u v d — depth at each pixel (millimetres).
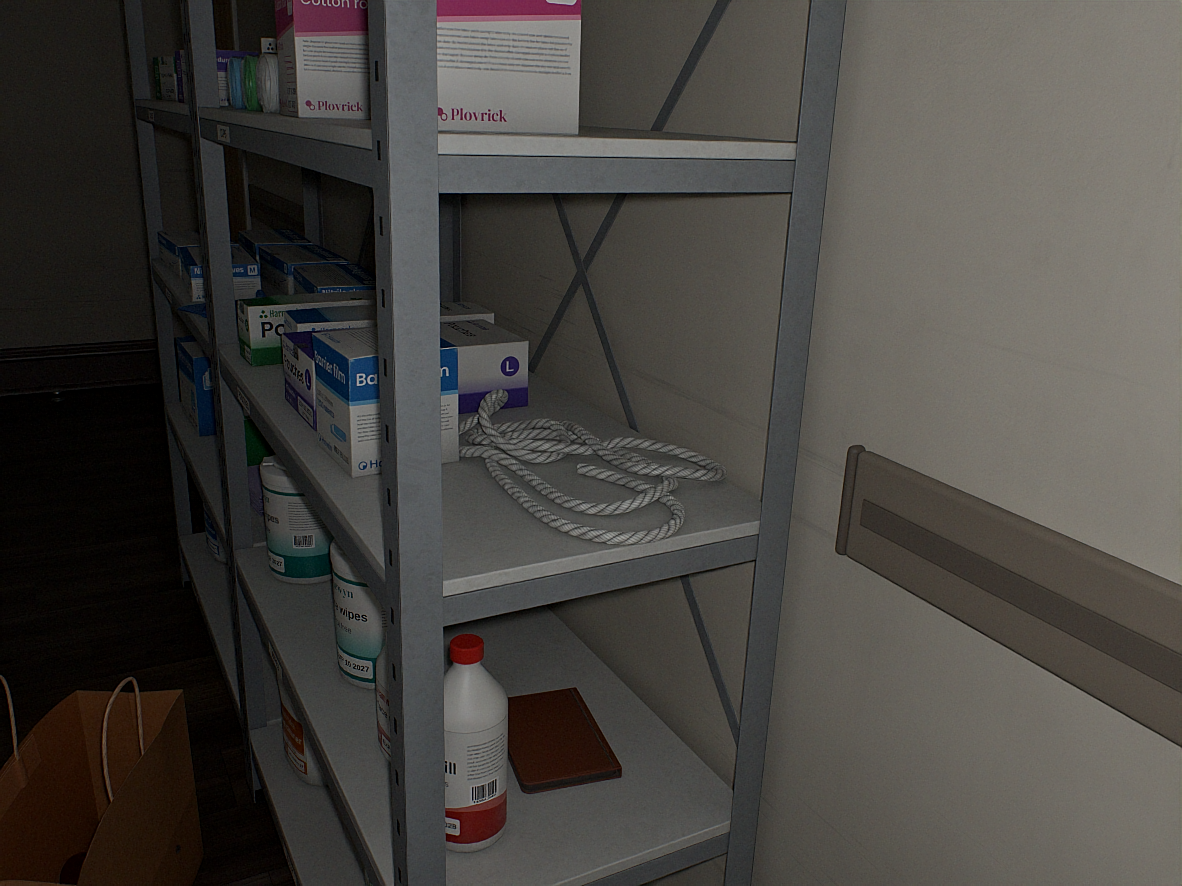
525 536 887
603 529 908
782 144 828
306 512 1480
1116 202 647
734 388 1038
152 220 2240
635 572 888
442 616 803
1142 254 636
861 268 856
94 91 3843
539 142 726
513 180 725
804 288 881
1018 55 698
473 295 1641
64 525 2821
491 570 820
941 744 840
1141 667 651
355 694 1245
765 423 999
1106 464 676
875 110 821
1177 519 637
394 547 773
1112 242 653
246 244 2191
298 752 1587
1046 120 685
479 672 958
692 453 1092
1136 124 630
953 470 793
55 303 3993
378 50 664
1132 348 650
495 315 1570
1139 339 645
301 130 885
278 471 1475
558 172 740
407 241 698
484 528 900
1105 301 662
